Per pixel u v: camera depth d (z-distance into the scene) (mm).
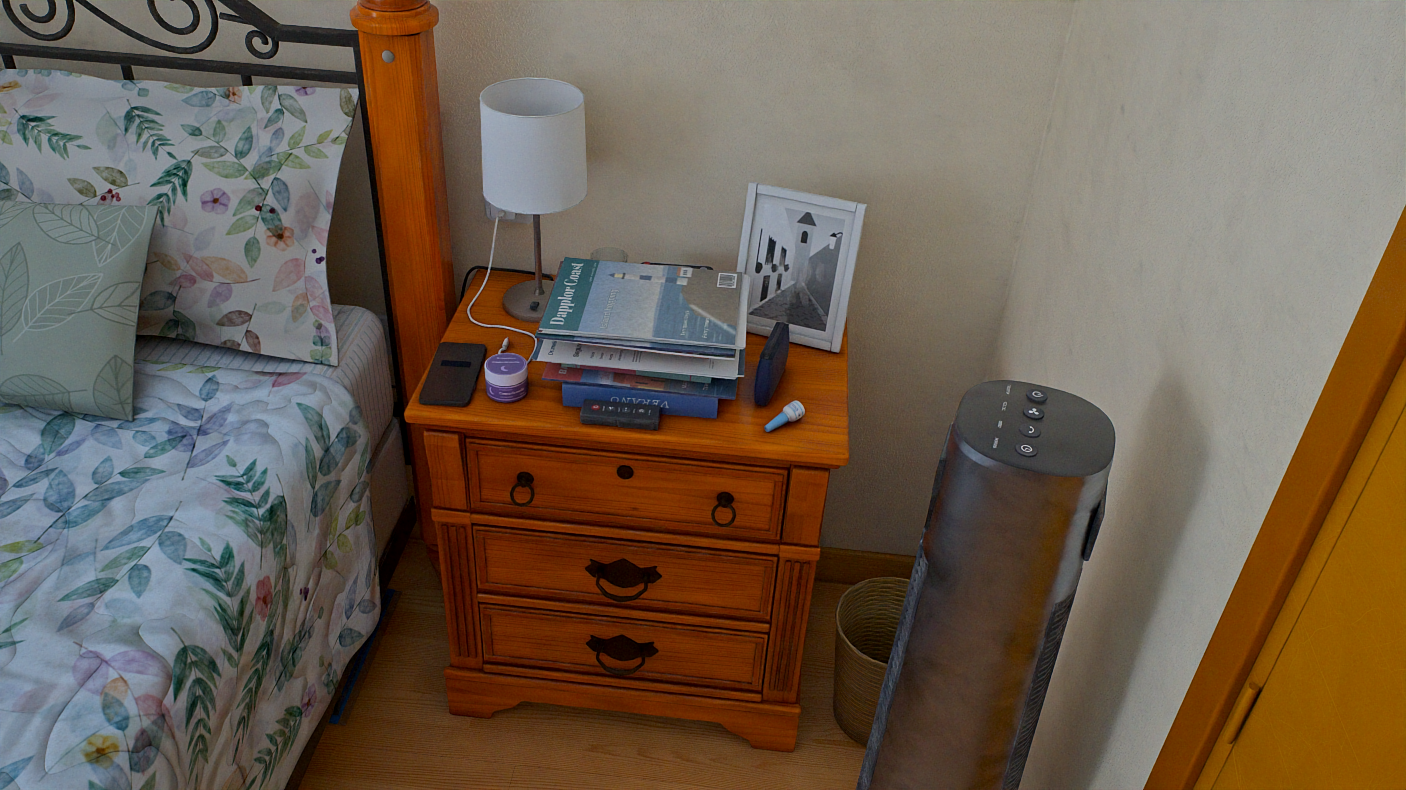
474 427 1657
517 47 1800
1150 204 1267
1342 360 790
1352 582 768
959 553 1050
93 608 1308
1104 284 1410
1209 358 1059
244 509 1446
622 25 1764
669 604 1847
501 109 1773
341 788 1928
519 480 1727
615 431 1643
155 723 1215
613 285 1723
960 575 1060
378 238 1873
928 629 1114
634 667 1909
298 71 1723
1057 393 1067
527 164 1685
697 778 1979
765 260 1821
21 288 1532
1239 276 1010
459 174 1937
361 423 1687
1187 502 1078
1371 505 754
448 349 1772
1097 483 986
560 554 1812
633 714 2082
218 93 1736
